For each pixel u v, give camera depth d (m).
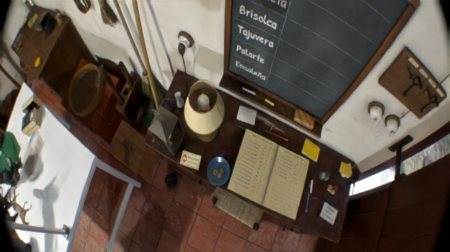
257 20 0.774
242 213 1.470
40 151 1.080
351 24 0.569
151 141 1.269
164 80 1.673
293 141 1.288
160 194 1.929
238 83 1.142
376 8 0.469
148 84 1.696
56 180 1.034
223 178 1.213
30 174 1.024
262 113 1.336
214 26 0.938
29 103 1.070
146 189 1.937
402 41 0.491
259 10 0.731
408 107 0.635
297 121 1.079
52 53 1.439
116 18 1.220
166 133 1.056
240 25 0.837
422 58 0.467
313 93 0.944
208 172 1.211
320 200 1.186
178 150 1.258
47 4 1.486
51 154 1.080
